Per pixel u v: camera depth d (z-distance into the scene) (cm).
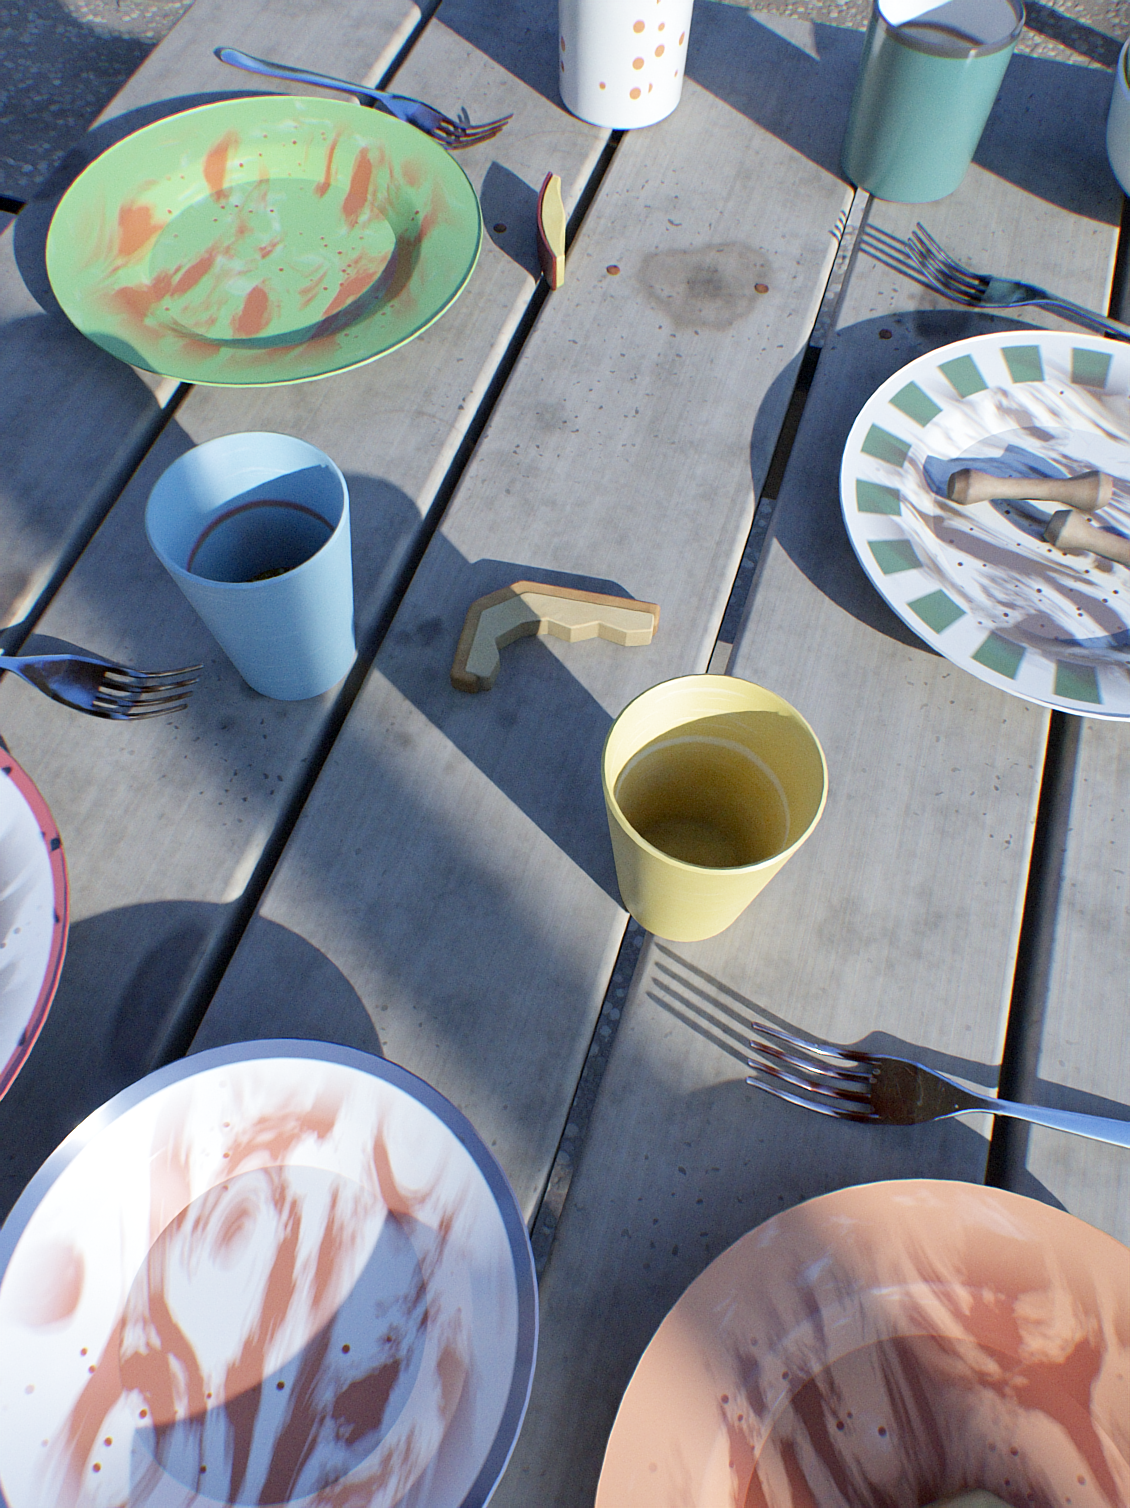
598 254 62.0
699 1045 42.2
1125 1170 40.4
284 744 47.7
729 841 45.2
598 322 59.6
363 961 43.4
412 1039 42.1
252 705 48.5
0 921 42.3
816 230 63.3
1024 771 47.7
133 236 60.5
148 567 51.8
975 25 61.4
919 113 59.5
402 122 63.6
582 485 54.5
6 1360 34.6
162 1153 38.1
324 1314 37.4
